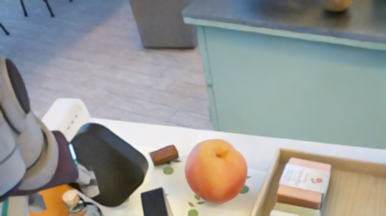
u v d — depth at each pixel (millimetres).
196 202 498
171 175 535
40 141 206
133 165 448
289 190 448
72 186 483
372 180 478
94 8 2726
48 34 2549
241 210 479
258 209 449
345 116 749
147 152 571
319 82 721
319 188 444
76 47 2381
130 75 2091
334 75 695
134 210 503
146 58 2186
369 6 649
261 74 772
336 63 675
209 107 920
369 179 479
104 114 1891
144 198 378
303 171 464
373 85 672
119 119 1849
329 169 462
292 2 694
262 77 776
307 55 691
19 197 215
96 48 2339
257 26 676
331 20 635
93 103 1964
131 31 2425
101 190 482
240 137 570
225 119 923
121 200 492
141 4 2039
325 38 632
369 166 471
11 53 2440
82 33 2495
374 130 741
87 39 2431
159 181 531
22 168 134
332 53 665
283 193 447
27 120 185
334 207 459
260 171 518
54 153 224
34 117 222
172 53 2185
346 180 483
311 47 676
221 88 853
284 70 738
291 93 771
